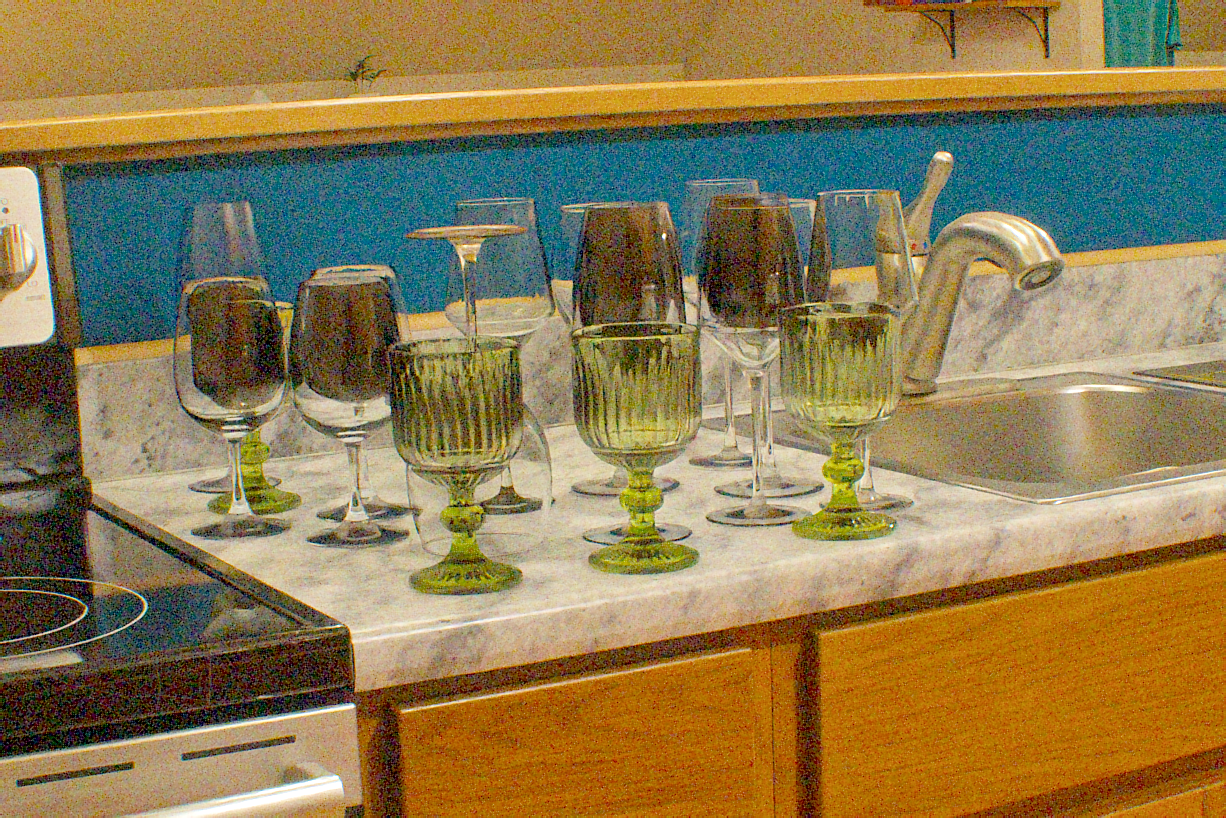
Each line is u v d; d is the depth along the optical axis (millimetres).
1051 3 7772
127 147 1911
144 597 1464
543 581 1500
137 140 1886
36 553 1610
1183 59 11435
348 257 2032
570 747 1459
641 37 9768
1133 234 2461
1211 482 1727
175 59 8803
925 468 1825
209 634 1362
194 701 1319
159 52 8731
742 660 1514
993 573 1608
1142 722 1697
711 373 2199
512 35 9443
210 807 1274
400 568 1554
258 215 1987
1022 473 2209
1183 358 2409
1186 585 1703
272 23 8830
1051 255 1976
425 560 1576
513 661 1434
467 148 2075
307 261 2014
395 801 1421
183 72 8889
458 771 1423
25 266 1759
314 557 1598
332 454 2021
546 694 1447
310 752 1353
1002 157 2364
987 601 1612
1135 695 1690
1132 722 1692
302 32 8944
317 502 1801
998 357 2362
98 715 1292
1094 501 1679
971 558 1594
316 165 2008
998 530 1609
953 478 1773
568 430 2102
